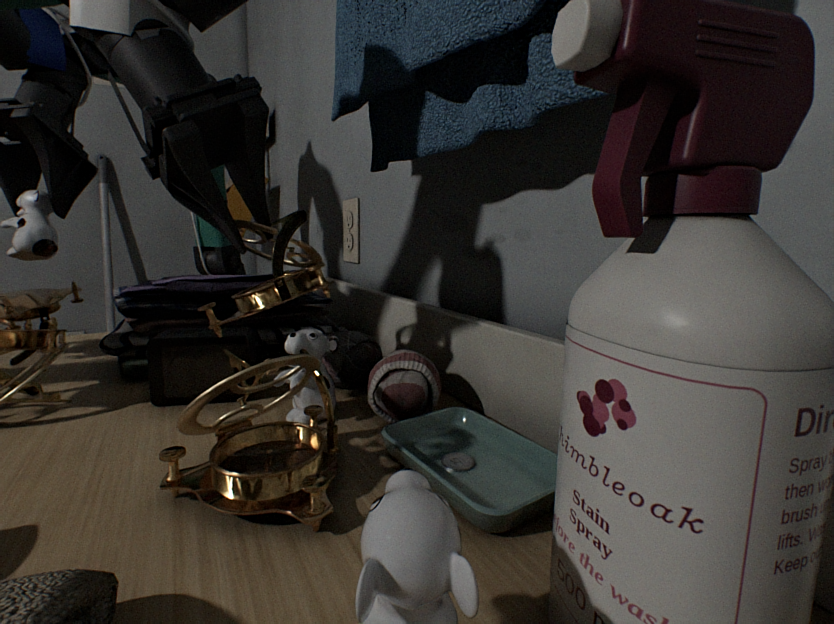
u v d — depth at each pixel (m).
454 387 0.441
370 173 0.683
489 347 0.388
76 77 0.549
